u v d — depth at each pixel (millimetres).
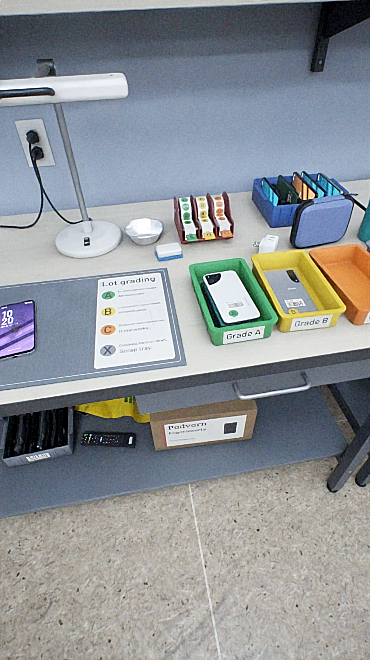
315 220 791
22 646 1017
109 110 908
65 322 679
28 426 1237
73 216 1013
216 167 1057
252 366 591
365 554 1157
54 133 923
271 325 614
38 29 779
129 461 1172
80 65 835
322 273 727
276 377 678
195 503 1288
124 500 1303
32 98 476
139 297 728
